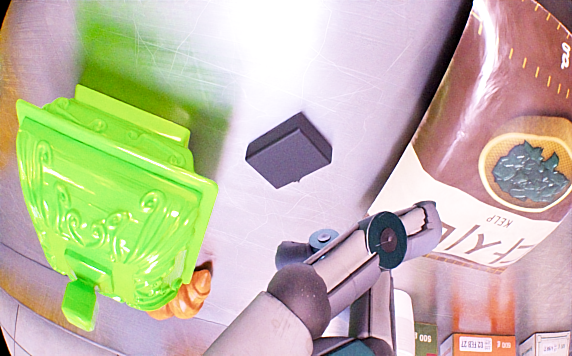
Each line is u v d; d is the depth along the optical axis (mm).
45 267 631
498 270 345
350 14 219
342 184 329
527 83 182
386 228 136
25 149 232
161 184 258
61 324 589
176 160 278
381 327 131
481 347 516
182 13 234
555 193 220
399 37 224
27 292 601
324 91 263
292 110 280
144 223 253
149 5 232
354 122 278
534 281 401
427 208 147
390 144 288
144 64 268
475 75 191
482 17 175
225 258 457
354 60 242
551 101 182
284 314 117
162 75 273
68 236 250
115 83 284
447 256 316
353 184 327
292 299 120
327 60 245
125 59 266
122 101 297
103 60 269
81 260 266
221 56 255
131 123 292
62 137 244
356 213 355
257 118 290
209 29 241
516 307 454
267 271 464
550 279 395
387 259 135
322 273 129
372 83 252
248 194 359
